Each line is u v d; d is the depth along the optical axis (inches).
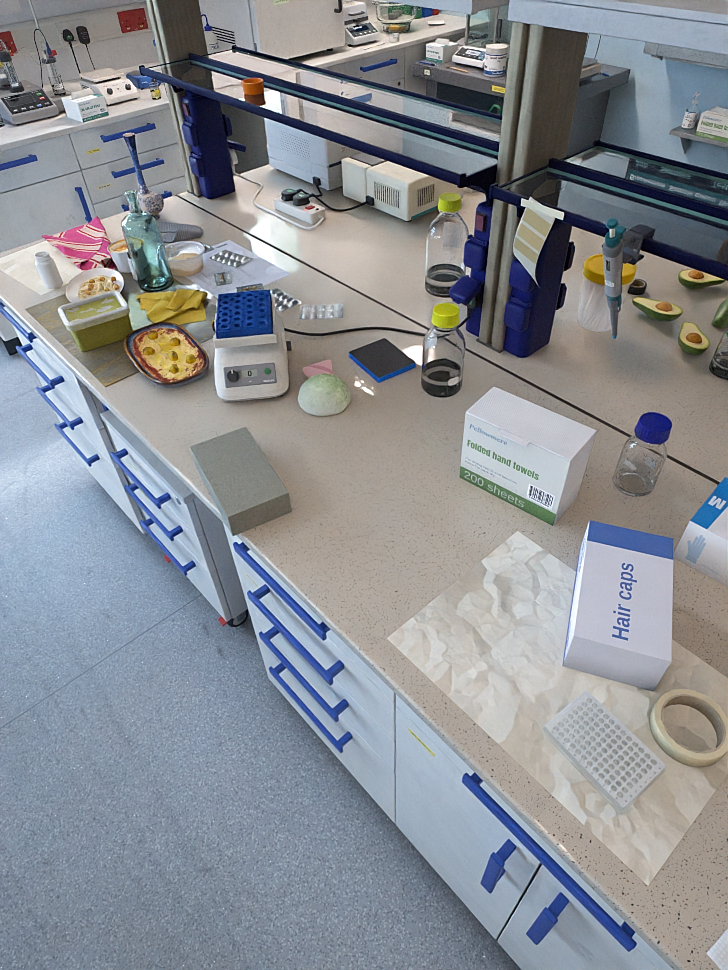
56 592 82.90
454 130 51.12
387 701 41.76
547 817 29.57
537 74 41.10
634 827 29.15
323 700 49.09
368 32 139.41
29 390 114.17
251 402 52.16
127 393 53.56
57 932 56.86
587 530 37.76
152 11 69.80
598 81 128.96
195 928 56.73
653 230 37.50
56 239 74.65
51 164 107.53
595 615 33.39
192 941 56.07
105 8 124.32
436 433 48.73
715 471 44.93
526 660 35.18
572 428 39.58
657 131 137.55
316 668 44.87
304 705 55.06
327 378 50.57
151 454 62.82
